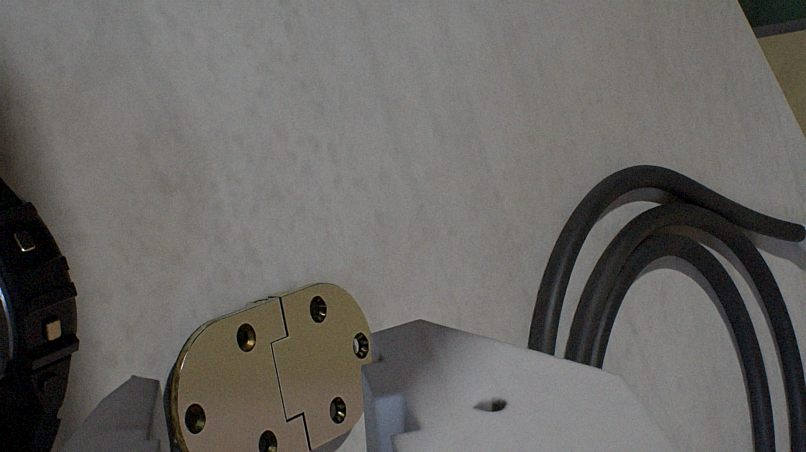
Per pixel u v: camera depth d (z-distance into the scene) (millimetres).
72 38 322
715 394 570
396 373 106
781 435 618
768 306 611
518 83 471
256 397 350
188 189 347
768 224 604
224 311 353
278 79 376
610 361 505
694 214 549
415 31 427
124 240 329
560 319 480
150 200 337
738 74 614
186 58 350
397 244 412
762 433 590
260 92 370
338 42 398
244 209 362
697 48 583
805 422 621
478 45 454
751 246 589
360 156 401
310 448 364
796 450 621
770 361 616
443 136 434
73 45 322
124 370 326
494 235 452
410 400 102
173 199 343
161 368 335
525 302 464
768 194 629
